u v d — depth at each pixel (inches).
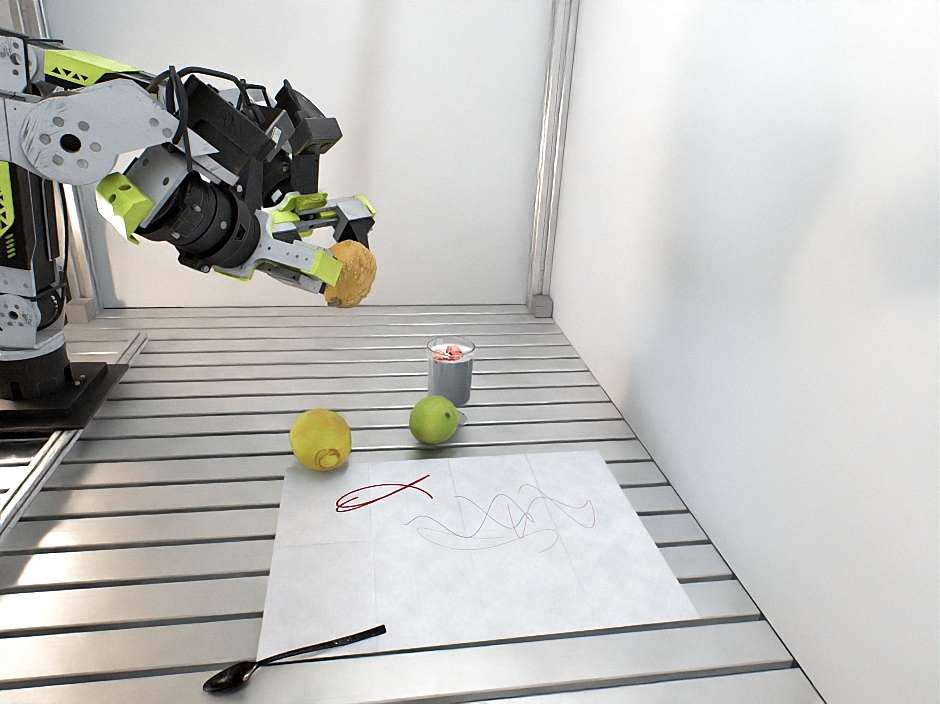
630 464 34.49
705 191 29.15
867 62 19.67
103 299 50.49
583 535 29.12
